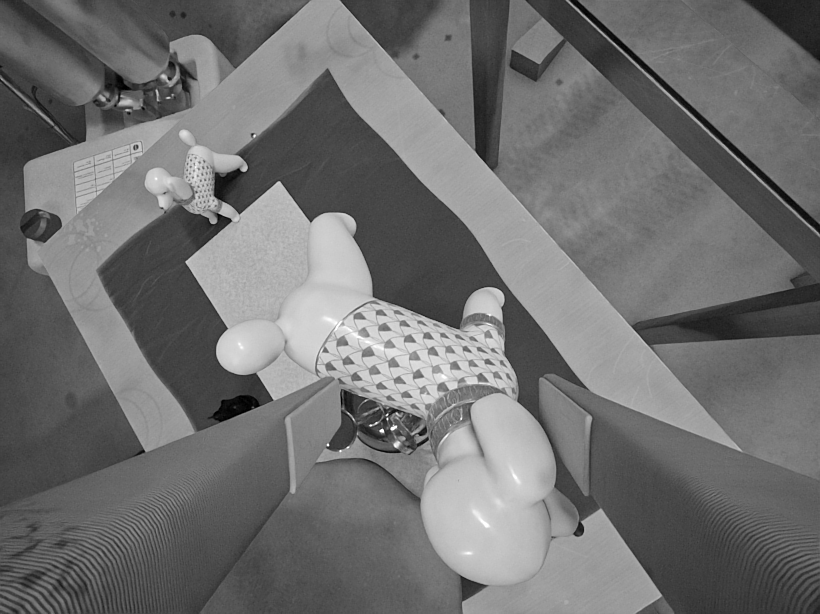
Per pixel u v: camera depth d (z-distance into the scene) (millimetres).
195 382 449
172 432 450
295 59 467
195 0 1215
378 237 424
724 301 856
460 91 1020
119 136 759
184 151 485
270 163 458
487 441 73
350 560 309
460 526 66
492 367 105
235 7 1183
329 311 98
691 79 338
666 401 357
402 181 424
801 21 882
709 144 344
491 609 367
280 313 102
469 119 1008
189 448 51
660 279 885
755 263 852
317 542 316
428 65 1044
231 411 394
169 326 463
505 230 400
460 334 111
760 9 900
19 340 1216
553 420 82
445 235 409
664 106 358
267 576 317
